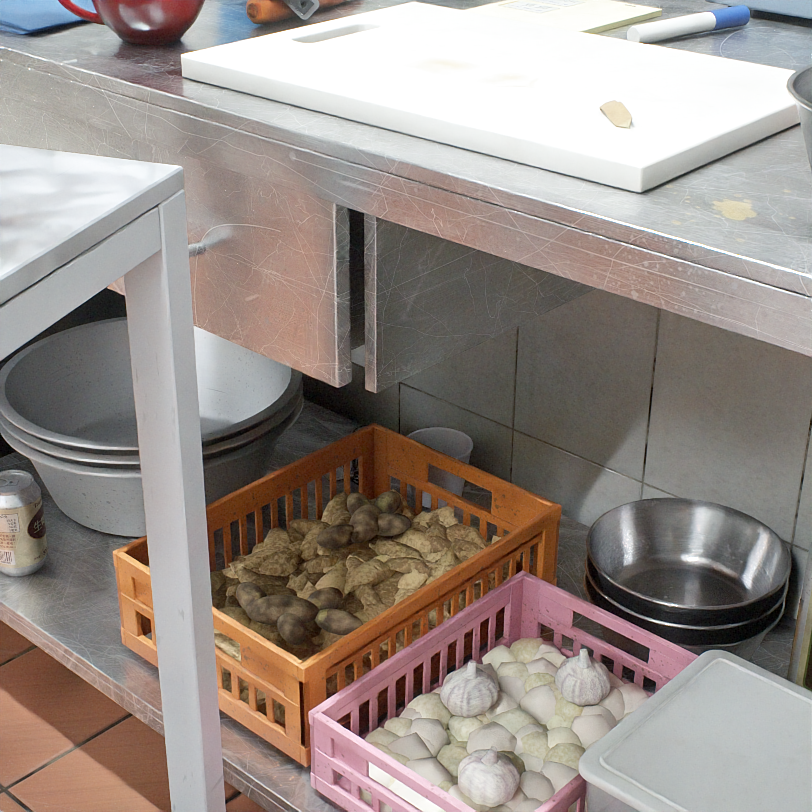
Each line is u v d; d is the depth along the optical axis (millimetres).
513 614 1506
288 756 1389
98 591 1638
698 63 1074
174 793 1191
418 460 1697
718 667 1317
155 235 945
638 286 815
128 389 1945
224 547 1600
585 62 1075
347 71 1045
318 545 1612
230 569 1590
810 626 1342
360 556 1586
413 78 1028
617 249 817
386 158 920
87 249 870
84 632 1567
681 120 933
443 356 1101
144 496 1059
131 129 1100
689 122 929
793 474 1569
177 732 1157
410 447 1699
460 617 1430
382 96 982
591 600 1501
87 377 1913
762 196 851
